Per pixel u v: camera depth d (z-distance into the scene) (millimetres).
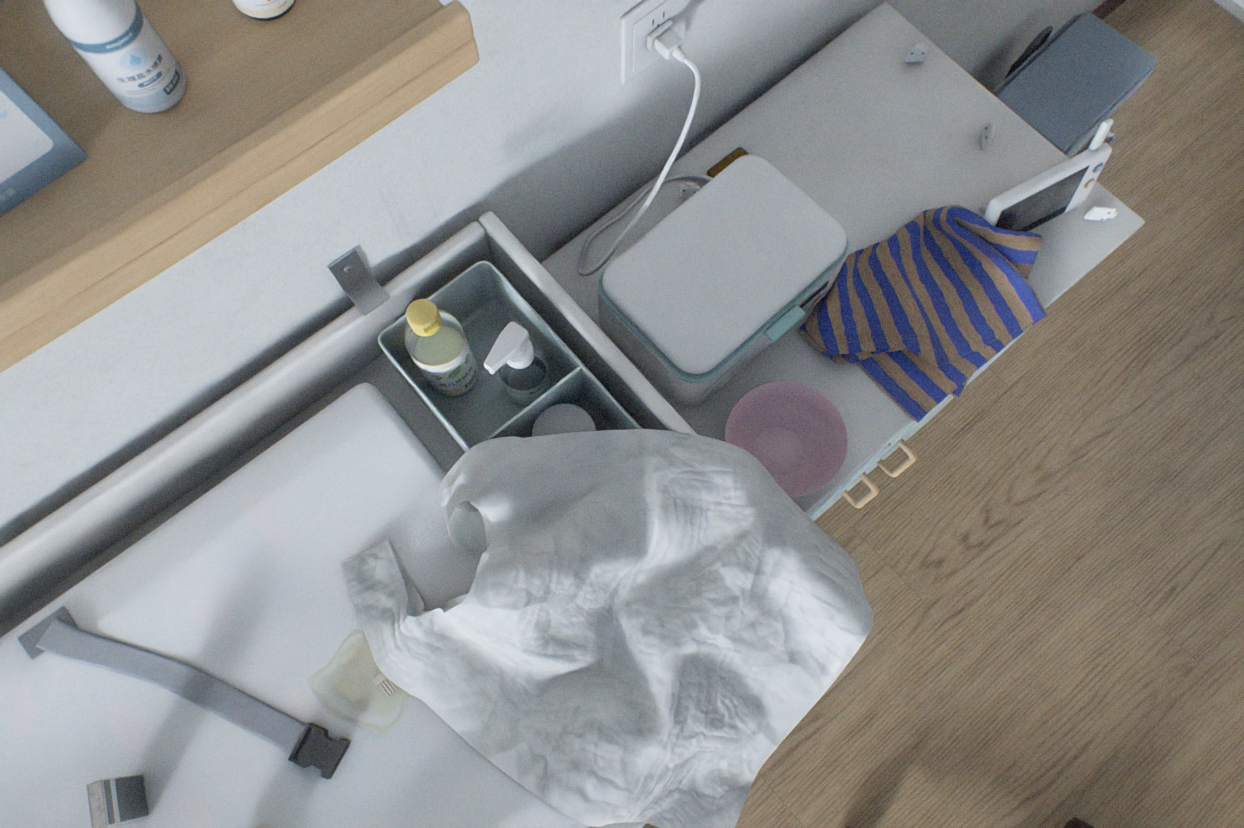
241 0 456
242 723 785
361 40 467
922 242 1038
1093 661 1694
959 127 1102
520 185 927
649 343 918
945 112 1109
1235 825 1616
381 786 771
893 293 1010
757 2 982
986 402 1847
